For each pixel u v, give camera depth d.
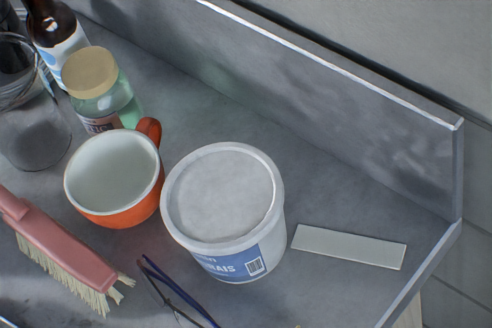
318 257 0.923
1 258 1.003
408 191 0.922
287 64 0.887
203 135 1.040
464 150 0.841
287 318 0.893
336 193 0.961
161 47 1.084
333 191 0.963
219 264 0.874
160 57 1.113
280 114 0.995
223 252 0.837
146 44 1.111
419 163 0.857
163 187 0.883
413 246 0.908
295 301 0.901
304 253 0.929
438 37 0.728
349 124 0.896
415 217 0.926
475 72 0.730
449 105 0.798
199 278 0.938
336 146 0.959
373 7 0.760
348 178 0.968
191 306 0.899
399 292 0.883
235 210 0.855
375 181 0.959
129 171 1.011
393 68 0.815
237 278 0.908
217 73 1.028
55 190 1.041
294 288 0.910
